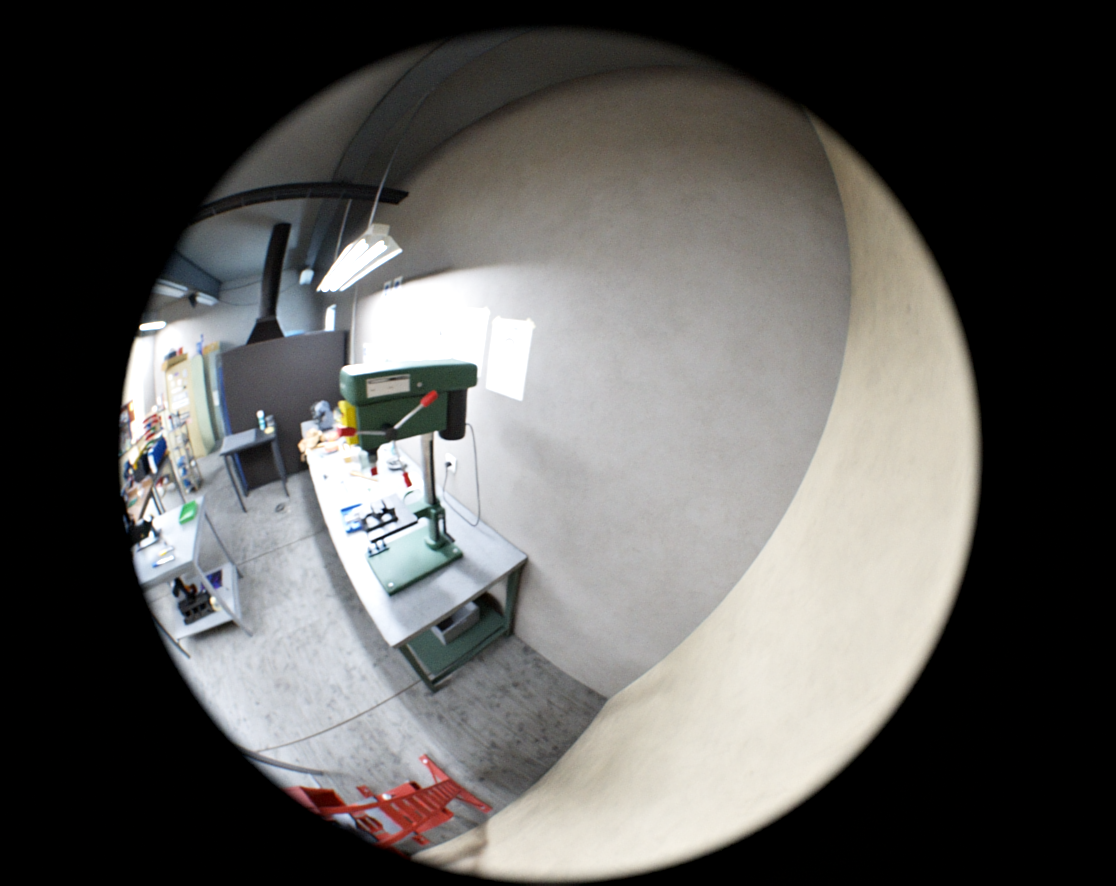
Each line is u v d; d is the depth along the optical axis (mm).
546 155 598
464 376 839
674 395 661
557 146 556
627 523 851
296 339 1913
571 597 1120
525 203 733
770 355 474
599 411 815
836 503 283
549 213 698
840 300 292
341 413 601
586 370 804
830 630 151
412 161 1030
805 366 419
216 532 799
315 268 3527
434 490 976
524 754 806
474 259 963
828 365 375
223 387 1298
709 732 224
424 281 1233
